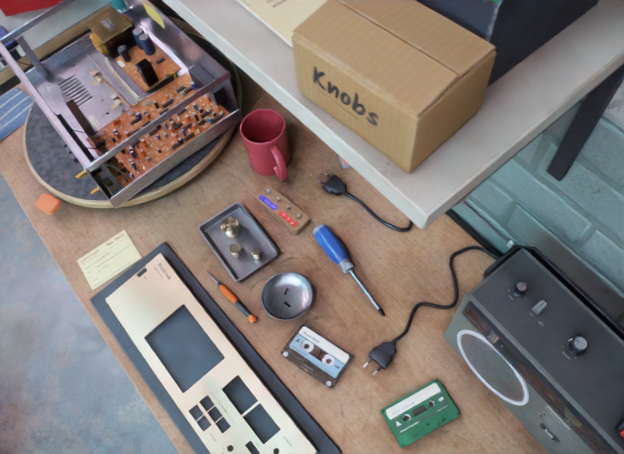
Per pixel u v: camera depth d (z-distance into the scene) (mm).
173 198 974
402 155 362
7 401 1727
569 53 411
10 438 1670
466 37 341
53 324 1834
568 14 407
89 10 1248
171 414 795
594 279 716
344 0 365
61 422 1678
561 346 601
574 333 606
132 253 930
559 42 417
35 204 964
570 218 681
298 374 809
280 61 438
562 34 421
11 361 1789
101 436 1645
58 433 1663
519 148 395
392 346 800
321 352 820
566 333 607
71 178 969
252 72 450
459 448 737
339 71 349
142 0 994
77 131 905
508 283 641
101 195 944
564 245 726
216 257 911
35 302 1880
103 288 903
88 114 1016
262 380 804
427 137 350
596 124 543
